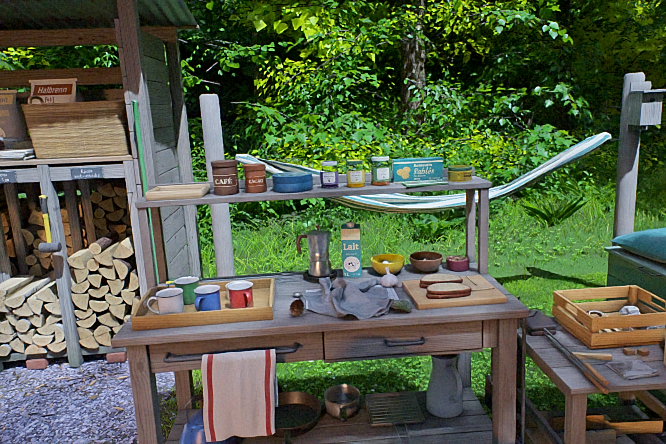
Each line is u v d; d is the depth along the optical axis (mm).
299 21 7592
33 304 3090
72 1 3305
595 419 2138
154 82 3356
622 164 3651
